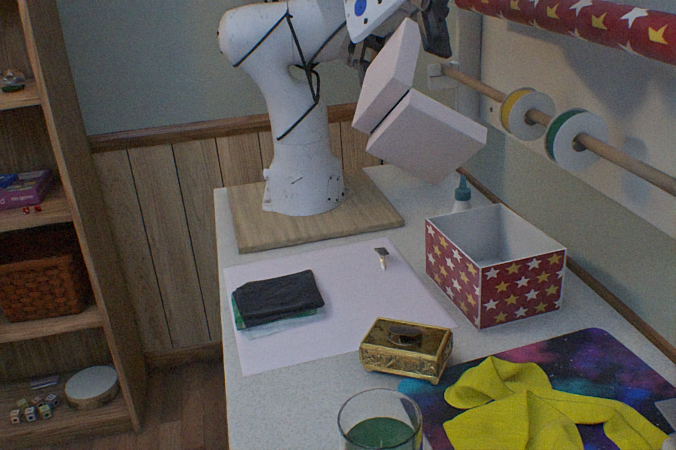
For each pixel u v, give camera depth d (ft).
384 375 2.511
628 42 1.942
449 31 4.431
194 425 6.485
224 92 6.255
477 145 1.759
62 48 5.564
